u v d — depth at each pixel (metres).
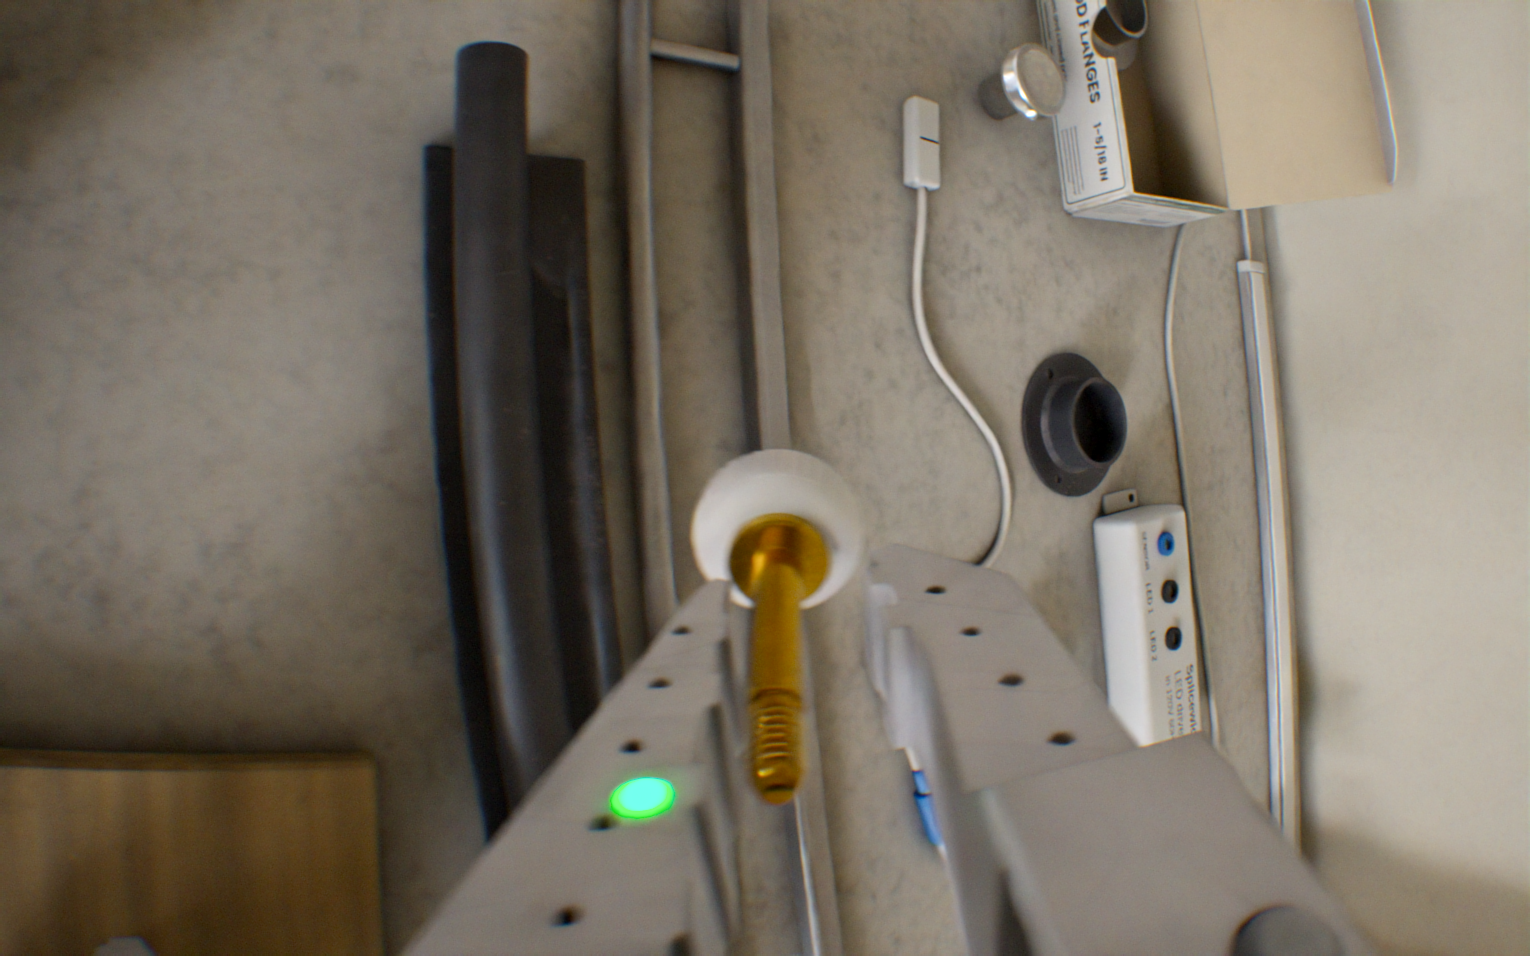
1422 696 0.489
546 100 0.238
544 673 0.198
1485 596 0.463
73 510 0.149
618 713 0.080
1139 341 0.429
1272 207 0.560
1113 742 0.075
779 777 0.077
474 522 0.196
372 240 0.203
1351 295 0.523
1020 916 0.061
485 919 0.055
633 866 0.062
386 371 0.204
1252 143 0.425
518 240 0.204
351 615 0.192
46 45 0.146
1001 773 0.071
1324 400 0.538
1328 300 0.534
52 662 0.141
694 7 0.274
